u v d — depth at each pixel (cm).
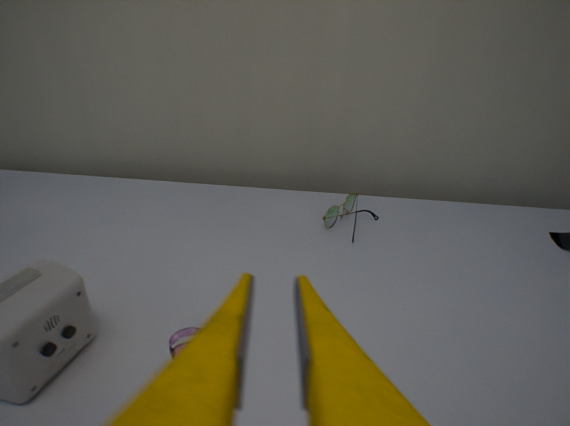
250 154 84.0
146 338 44.0
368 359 9.1
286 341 44.9
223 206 73.0
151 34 71.6
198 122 80.4
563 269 61.5
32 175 79.6
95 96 77.8
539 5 68.0
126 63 74.4
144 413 6.9
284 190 80.9
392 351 44.6
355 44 71.9
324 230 67.5
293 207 74.4
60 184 76.8
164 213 69.3
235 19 70.0
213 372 8.2
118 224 65.0
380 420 7.1
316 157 84.1
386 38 71.3
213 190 78.8
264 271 56.2
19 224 63.1
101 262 55.7
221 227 66.3
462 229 71.0
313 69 74.4
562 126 79.5
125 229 63.8
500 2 67.9
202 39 71.9
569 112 78.0
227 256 58.9
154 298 49.8
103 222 65.3
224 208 72.3
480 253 64.2
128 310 47.7
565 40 70.9
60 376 39.0
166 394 7.5
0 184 75.2
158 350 42.6
